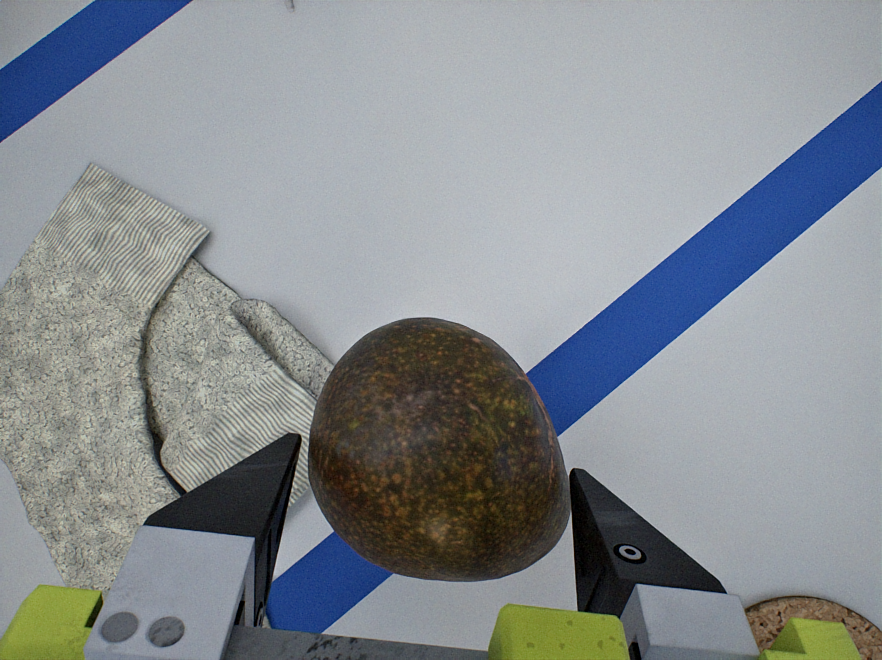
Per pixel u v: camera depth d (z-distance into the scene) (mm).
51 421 349
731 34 375
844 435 349
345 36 380
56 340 348
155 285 347
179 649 127
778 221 362
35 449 348
